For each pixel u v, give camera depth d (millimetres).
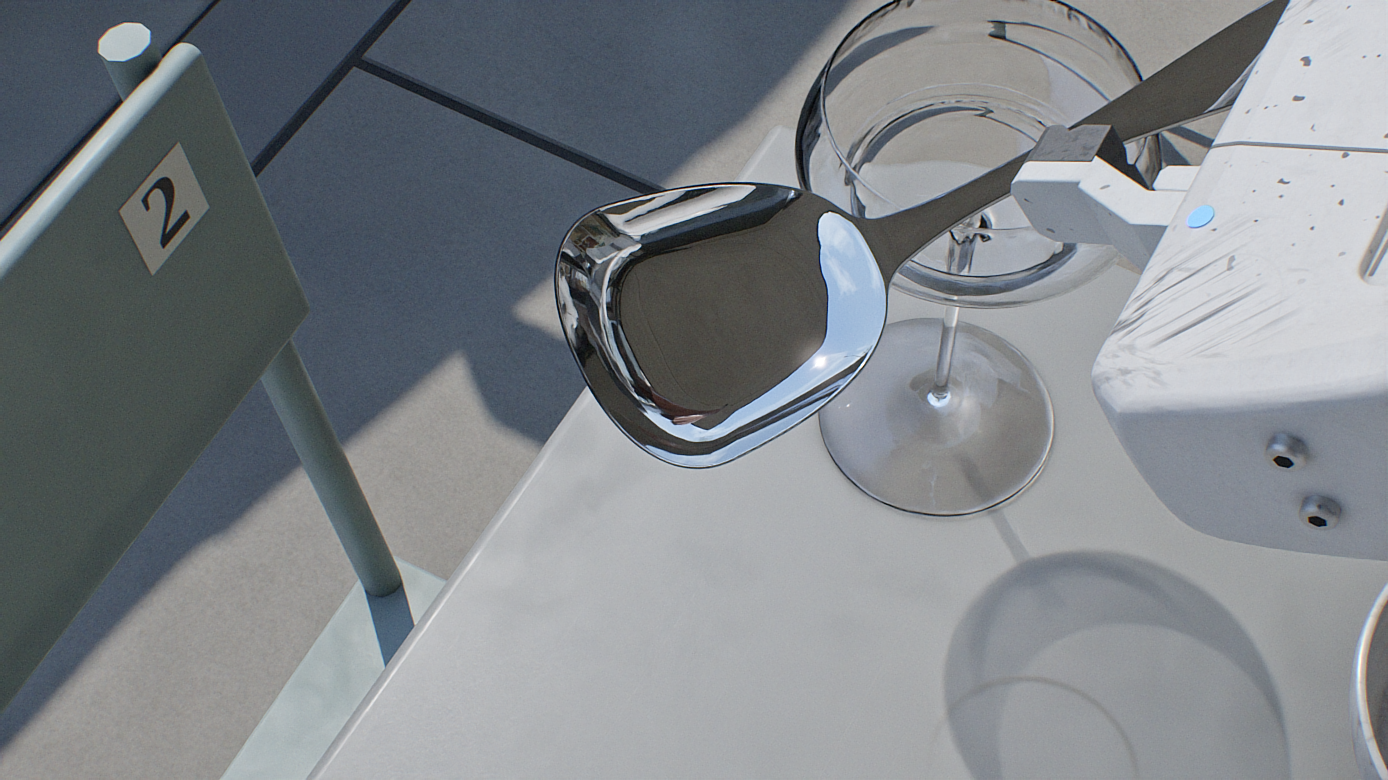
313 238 1700
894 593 681
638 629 674
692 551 690
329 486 923
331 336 1645
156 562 1532
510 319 1653
